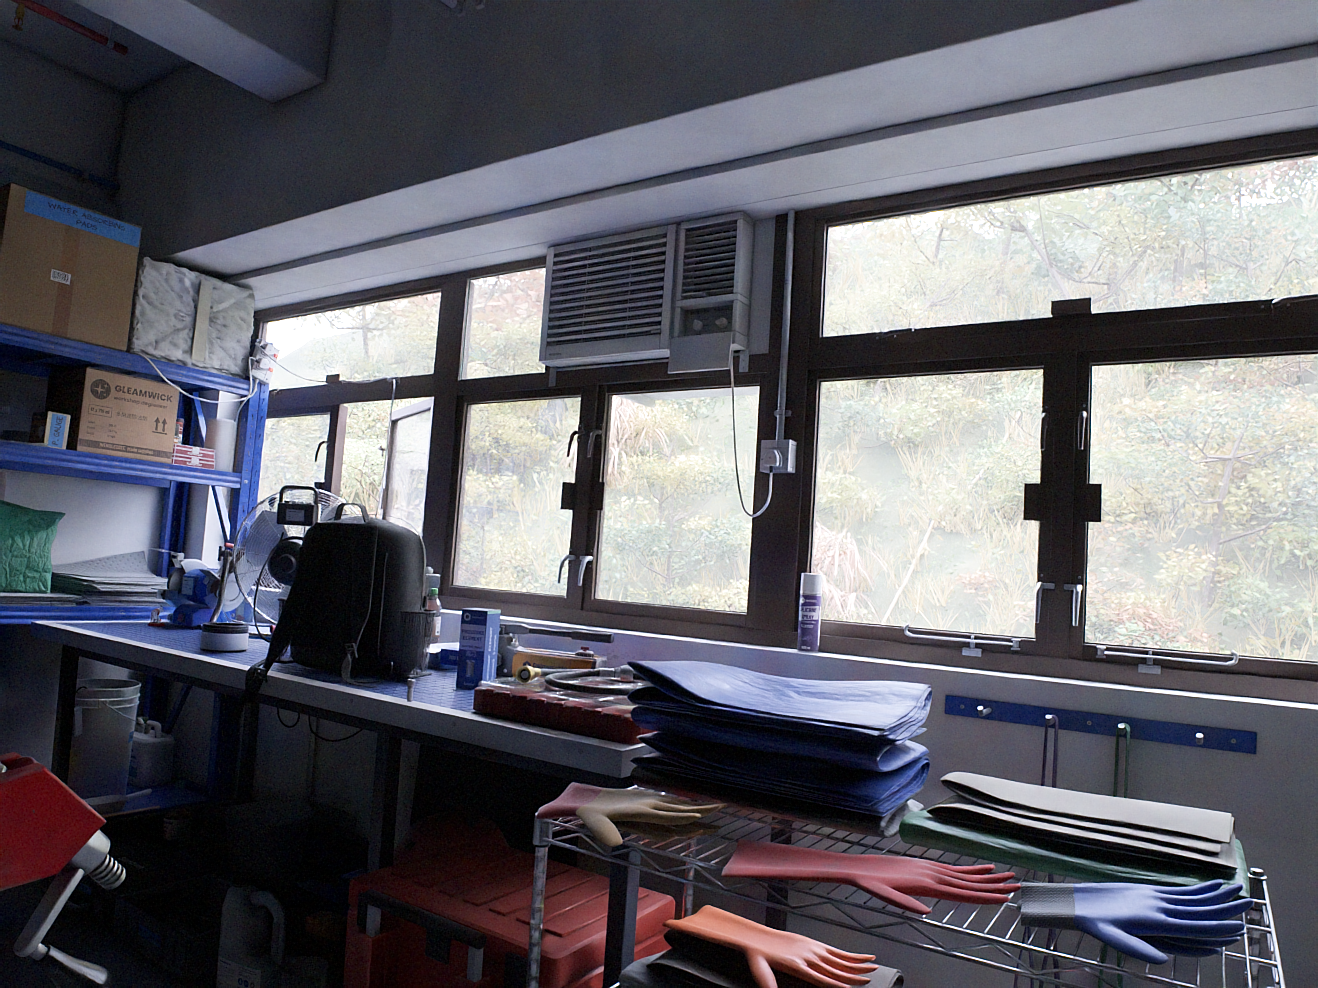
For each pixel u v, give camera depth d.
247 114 3.103
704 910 1.542
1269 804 1.668
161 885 2.580
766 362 2.489
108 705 3.224
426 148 2.535
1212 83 1.697
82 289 2.964
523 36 2.364
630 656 2.519
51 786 0.625
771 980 1.304
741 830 2.277
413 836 2.298
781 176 2.272
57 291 2.894
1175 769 1.764
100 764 3.209
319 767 3.216
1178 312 1.944
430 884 1.762
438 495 3.156
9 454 2.806
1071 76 1.772
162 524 3.815
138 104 3.600
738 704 1.355
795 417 2.423
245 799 3.286
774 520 2.426
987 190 2.196
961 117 1.944
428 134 2.537
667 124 2.102
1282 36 1.573
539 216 2.647
